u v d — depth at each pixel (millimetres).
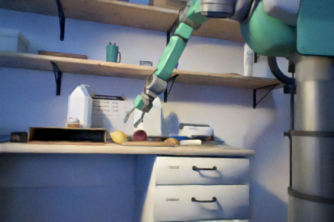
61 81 1620
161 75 1129
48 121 1588
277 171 1947
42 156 1529
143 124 1456
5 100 1539
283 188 1950
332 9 650
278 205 1931
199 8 771
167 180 1142
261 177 1912
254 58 1954
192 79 1663
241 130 1898
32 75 1583
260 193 1902
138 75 1610
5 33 1314
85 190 1614
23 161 1504
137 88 1732
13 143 1050
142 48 1758
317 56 715
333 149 689
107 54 1469
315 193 688
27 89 1571
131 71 1504
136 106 1144
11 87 1551
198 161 1182
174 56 1125
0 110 1530
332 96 712
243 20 786
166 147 1151
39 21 1612
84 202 1608
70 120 1303
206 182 1185
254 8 728
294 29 715
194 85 1832
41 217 1546
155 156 1155
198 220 1179
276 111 1978
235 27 1679
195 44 1853
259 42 765
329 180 682
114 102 1687
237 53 1930
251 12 733
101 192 1636
